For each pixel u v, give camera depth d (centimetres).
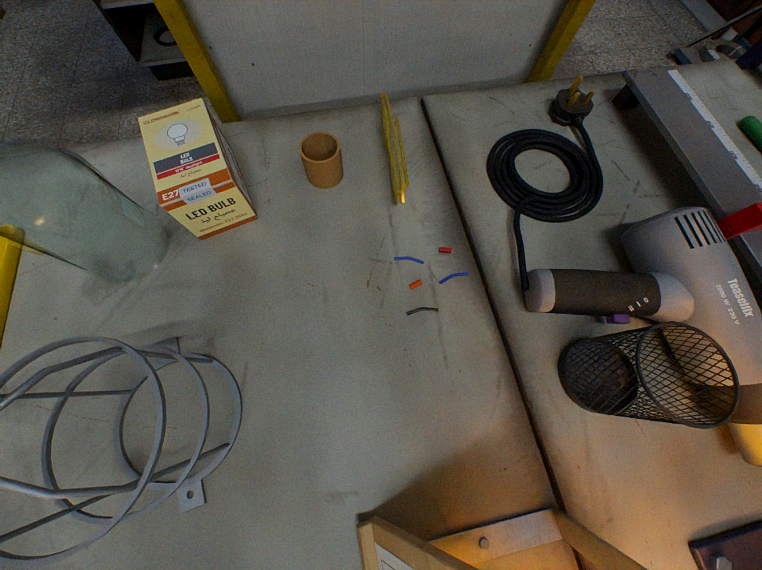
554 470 26.3
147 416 27.3
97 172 36.6
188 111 30.7
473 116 40.6
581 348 29.7
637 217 35.4
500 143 38.3
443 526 24.8
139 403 27.7
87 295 31.2
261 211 35.0
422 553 18.4
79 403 27.6
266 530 24.5
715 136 34.2
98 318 30.4
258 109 58.8
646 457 26.7
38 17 174.5
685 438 27.3
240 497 25.3
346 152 38.1
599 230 34.7
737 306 24.7
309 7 44.7
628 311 27.5
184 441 26.7
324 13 45.8
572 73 162.8
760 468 26.4
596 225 35.0
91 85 154.9
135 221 34.3
